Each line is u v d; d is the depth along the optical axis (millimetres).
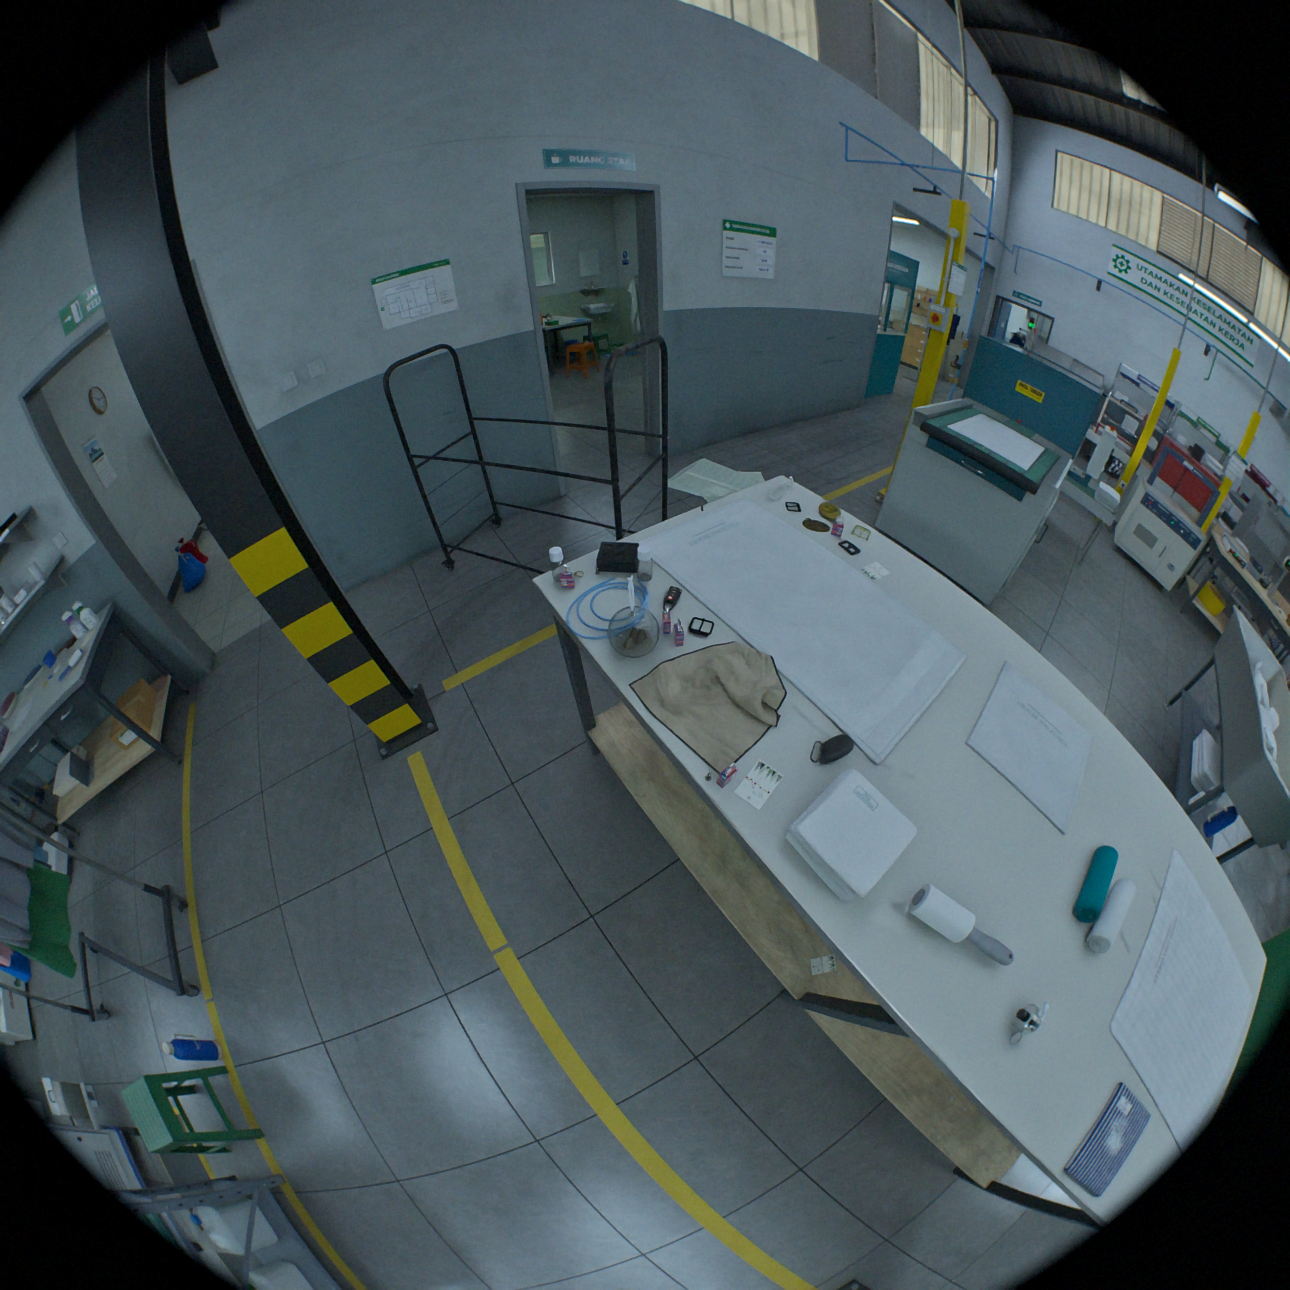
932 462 1883
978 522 1800
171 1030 652
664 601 909
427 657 2033
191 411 586
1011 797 564
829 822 546
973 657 776
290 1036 843
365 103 656
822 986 883
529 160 1292
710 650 830
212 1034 730
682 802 1299
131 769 1524
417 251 1410
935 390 5376
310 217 983
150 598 1549
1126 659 1700
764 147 1642
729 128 1467
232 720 1795
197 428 620
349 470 1983
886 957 443
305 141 662
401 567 2547
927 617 861
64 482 819
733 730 713
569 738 1714
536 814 1505
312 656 1219
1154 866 369
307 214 963
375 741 1721
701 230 2028
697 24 728
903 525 2252
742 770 666
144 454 2399
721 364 2921
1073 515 2884
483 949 1174
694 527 1096
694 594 929
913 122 1617
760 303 2673
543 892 1313
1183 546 1726
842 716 709
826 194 2096
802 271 2606
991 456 1541
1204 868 290
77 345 529
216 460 700
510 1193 566
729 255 2248
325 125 650
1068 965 336
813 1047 893
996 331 4851
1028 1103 199
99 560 1172
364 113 701
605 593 953
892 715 701
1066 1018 274
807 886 533
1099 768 550
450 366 1946
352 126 728
